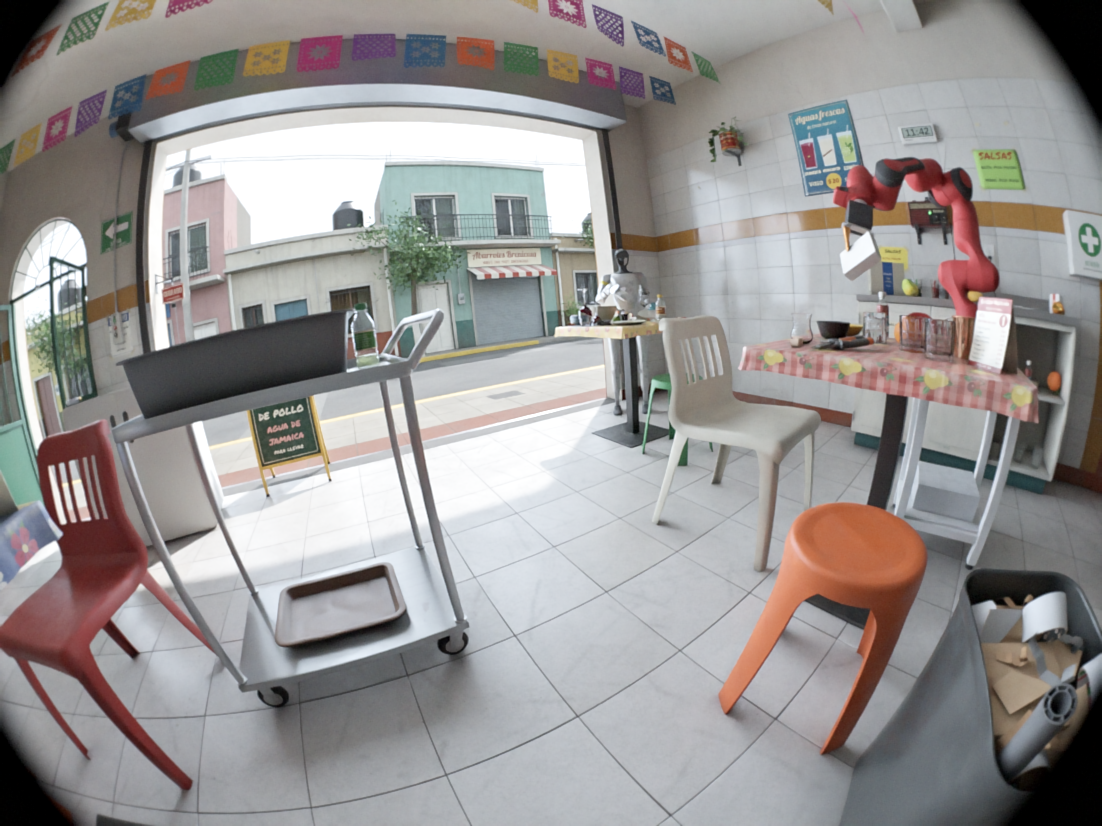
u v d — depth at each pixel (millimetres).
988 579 242
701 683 701
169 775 259
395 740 601
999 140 586
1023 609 153
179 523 1376
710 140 2471
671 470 1348
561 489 1850
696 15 1492
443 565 788
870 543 478
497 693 754
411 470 2258
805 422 1126
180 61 908
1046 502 616
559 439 2583
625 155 3029
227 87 1198
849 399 2064
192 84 1050
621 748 572
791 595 510
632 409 2473
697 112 2465
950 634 246
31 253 790
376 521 1650
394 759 549
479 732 640
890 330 1452
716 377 1444
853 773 314
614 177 3012
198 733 447
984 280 580
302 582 926
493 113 2379
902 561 405
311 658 678
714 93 2244
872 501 795
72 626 251
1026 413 258
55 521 408
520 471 2116
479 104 2210
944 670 220
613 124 2687
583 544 1375
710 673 725
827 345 702
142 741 252
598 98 2450
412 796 462
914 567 377
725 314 2893
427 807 440
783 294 2372
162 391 462
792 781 376
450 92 1980
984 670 133
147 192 1284
